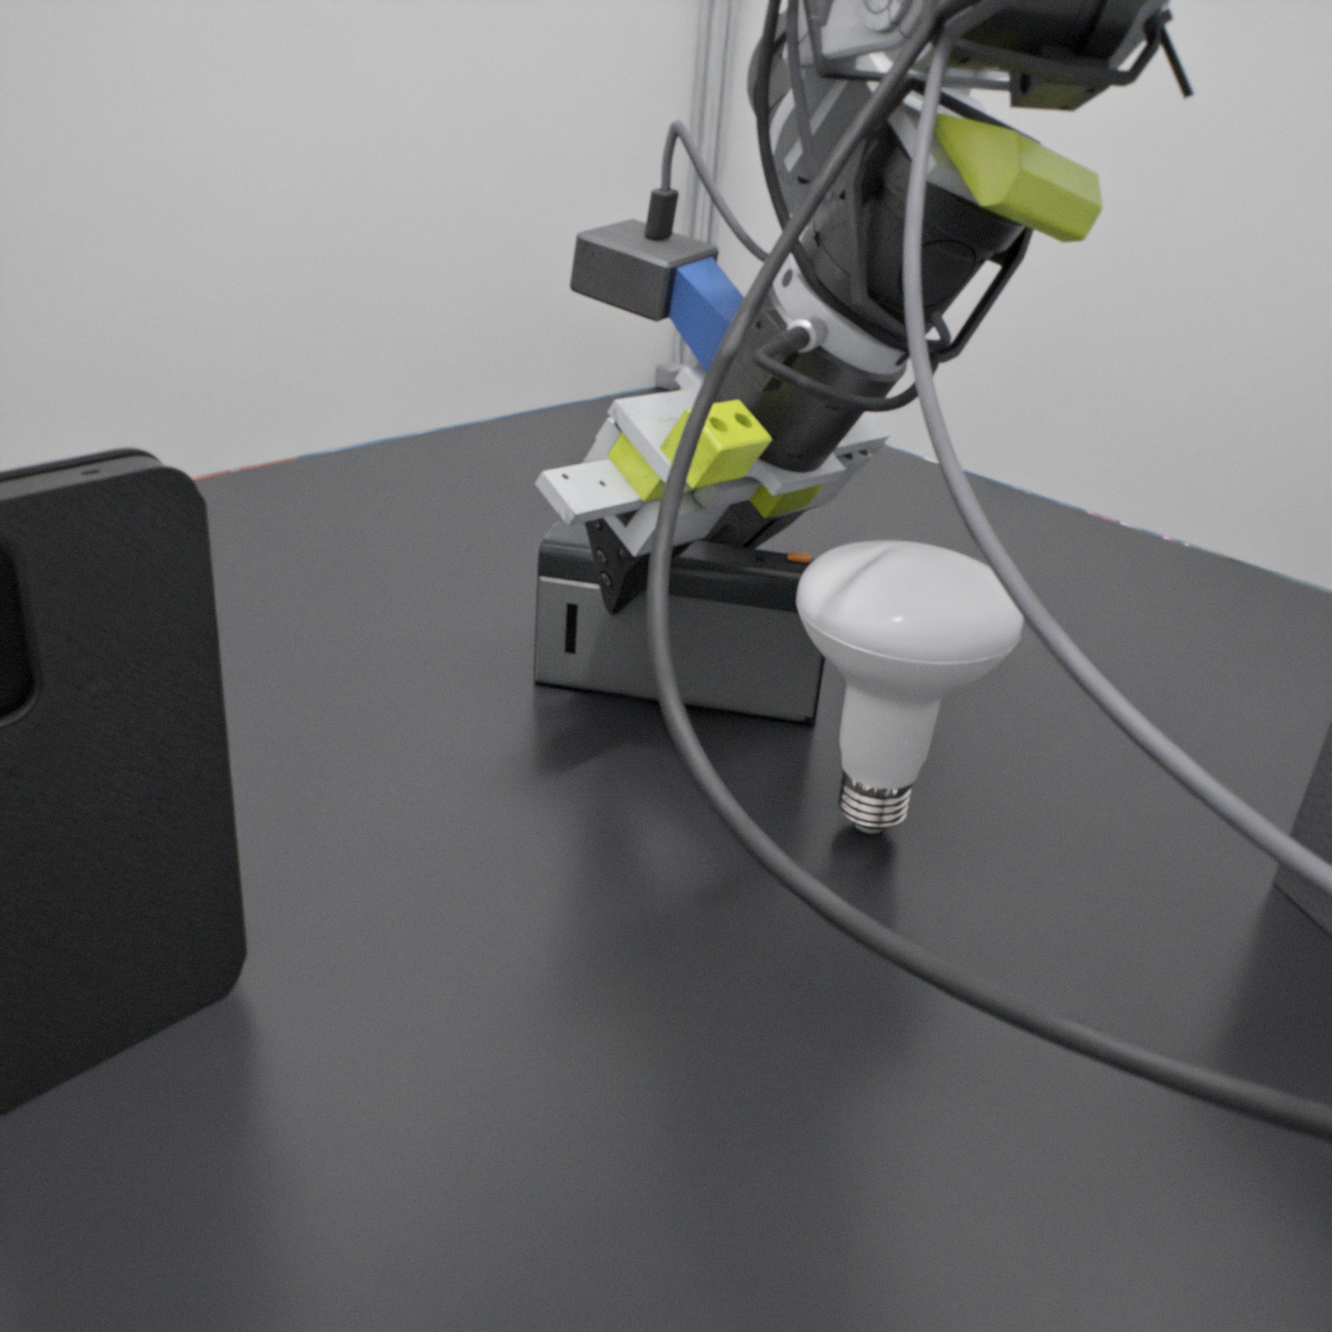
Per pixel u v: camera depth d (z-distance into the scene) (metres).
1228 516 0.768
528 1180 0.331
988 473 0.874
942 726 0.561
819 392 0.405
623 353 0.982
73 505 0.288
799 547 0.736
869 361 0.444
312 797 0.476
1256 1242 0.331
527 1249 0.312
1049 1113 0.365
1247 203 0.711
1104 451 0.811
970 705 0.581
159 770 0.332
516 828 0.469
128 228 0.679
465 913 0.424
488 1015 0.382
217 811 0.352
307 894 0.426
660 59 0.899
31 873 0.315
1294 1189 0.347
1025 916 0.445
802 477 0.482
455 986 0.392
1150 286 0.761
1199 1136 0.362
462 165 0.814
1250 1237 0.332
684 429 0.304
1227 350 0.741
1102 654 0.640
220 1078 0.353
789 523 0.564
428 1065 0.363
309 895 0.426
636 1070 0.367
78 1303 0.291
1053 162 0.379
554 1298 0.301
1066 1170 0.347
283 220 0.740
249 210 0.723
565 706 0.551
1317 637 0.679
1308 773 0.549
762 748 0.533
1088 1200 0.339
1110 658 0.636
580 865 0.452
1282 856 0.191
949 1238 0.325
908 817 0.495
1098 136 0.758
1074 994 0.411
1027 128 0.787
